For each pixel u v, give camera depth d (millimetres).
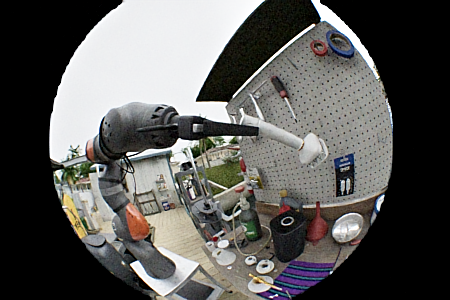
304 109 291
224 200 4012
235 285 96
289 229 173
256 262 195
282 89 304
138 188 2854
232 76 497
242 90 524
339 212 159
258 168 539
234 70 453
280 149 412
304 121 301
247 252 269
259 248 272
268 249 246
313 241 156
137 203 2513
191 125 123
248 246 307
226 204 3991
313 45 136
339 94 161
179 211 2810
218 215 641
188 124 122
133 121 156
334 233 107
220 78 491
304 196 321
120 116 132
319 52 133
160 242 1164
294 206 294
